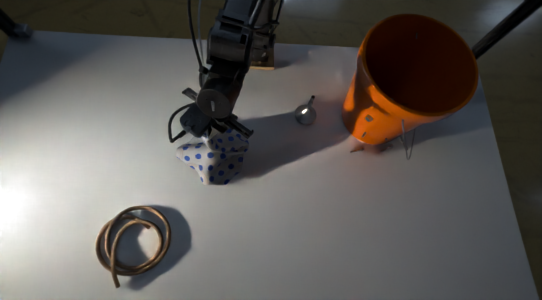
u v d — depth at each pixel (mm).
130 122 857
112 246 744
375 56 813
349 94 804
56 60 897
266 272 764
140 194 798
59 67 891
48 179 790
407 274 791
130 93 884
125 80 896
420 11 2006
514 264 822
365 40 670
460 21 2007
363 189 853
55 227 756
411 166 886
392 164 883
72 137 830
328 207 828
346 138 897
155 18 1816
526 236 1587
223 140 814
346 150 885
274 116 900
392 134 783
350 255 794
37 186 783
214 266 758
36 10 1763
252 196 821
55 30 1734
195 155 798
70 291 716
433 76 790
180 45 949
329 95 937
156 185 808
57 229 755
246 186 828
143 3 1843
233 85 533
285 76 945
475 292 791
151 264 739
